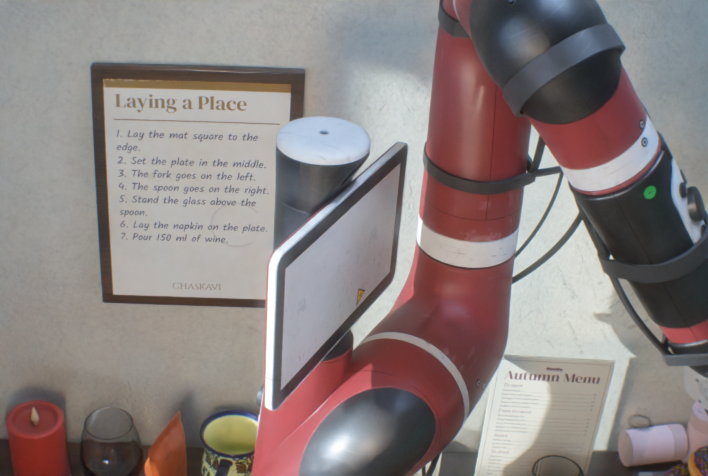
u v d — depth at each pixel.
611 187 0.918
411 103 1.265
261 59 1.226
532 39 0.843
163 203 1.298
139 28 1.197
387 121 1.275
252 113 1.244
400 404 1.035
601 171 0.907
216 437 1.421
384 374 1.054
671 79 1.266
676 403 1.529
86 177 1.290
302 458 1.057
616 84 0.871
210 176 1.283
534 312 1.430
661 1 1.214
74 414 1.477
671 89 1.273
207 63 1.225
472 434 1.534
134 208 1.299
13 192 1.294
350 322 1.073
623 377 1.497
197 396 1.470
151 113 1.236
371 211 1.038
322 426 1.050
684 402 1.529
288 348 0.951
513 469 1.439
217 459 1.361
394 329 1.109
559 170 1.094
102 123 1.239
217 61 1.224
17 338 1.405
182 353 1.432
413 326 1.110
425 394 1.048
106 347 1.420
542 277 1.402
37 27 1.188
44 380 1.444
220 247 1.334
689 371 1.320
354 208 0.996
